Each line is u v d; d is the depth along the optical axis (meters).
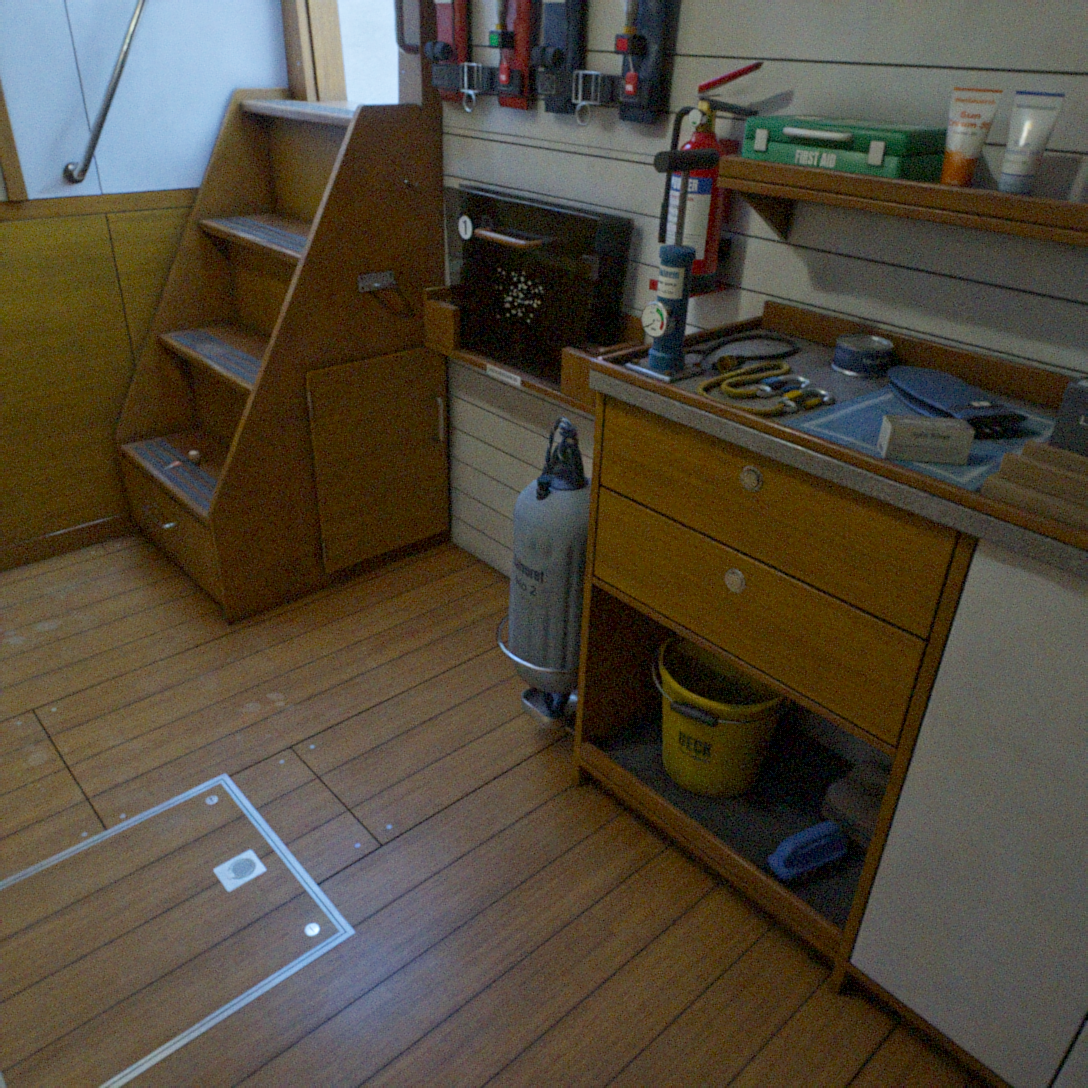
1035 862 1.105
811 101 1.457
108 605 2.340
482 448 2.432
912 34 1.313
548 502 1.615
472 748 1.915
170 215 2.413
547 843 1.695
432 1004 1.405
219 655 2.169
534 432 2.250
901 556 1.113
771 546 1.261
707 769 1.654
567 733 1.967
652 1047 1.357
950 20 1.270
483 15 1.940
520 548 1.676
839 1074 1.331
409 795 1.790
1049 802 1.067
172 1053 1.324
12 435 2.356
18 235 2.194
